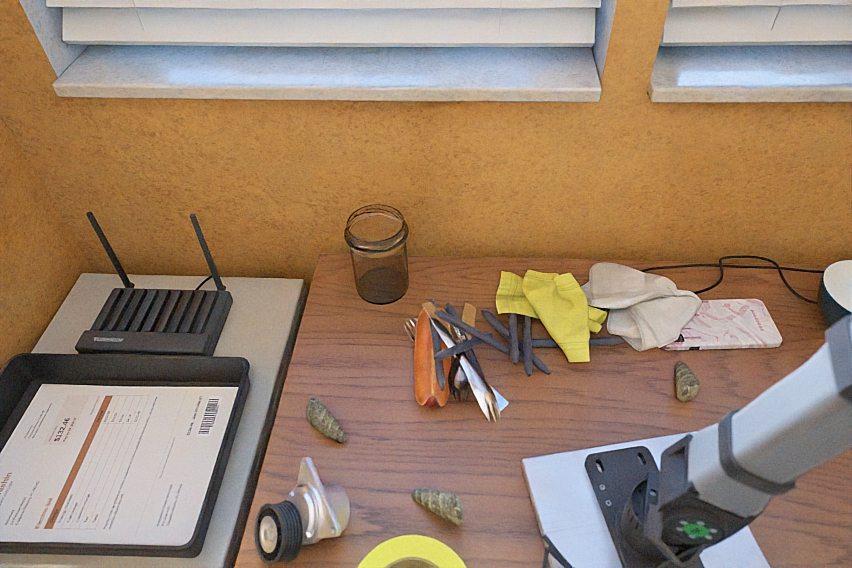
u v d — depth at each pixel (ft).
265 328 3.161
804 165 2.865
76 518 2.488
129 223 3.397
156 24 2.728
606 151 2.876
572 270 3.105
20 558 2.408
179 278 3.427
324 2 2.575
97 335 3.012
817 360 1.431
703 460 1.710
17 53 2.722
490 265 3.146
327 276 3.126
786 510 2.246
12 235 3.041
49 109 2.913
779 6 2.554
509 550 2.173
